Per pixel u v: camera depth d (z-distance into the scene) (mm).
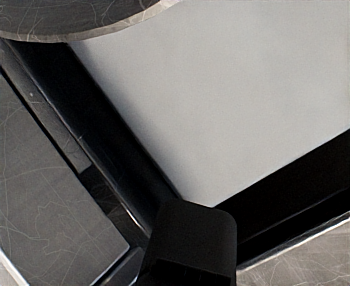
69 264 317
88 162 363
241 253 418
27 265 299
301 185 475
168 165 374
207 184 369
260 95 339
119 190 370
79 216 335
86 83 390
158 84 357
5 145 321
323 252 376
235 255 104
